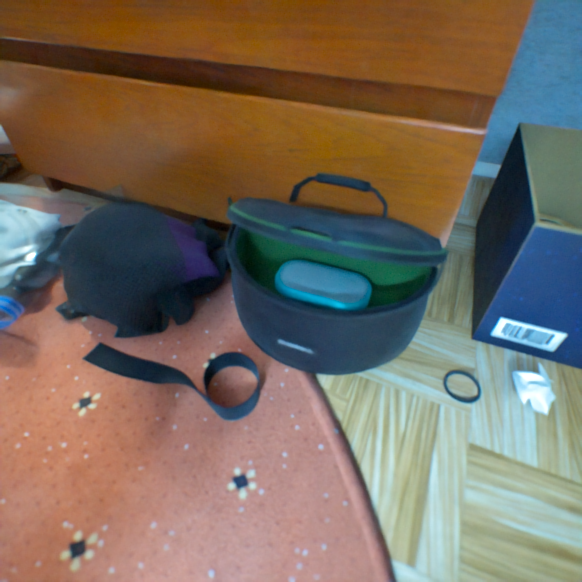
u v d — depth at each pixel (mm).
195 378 440
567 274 384
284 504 342
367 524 331
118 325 459
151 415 406
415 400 427
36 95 574
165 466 366
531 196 399
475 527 335
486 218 611
